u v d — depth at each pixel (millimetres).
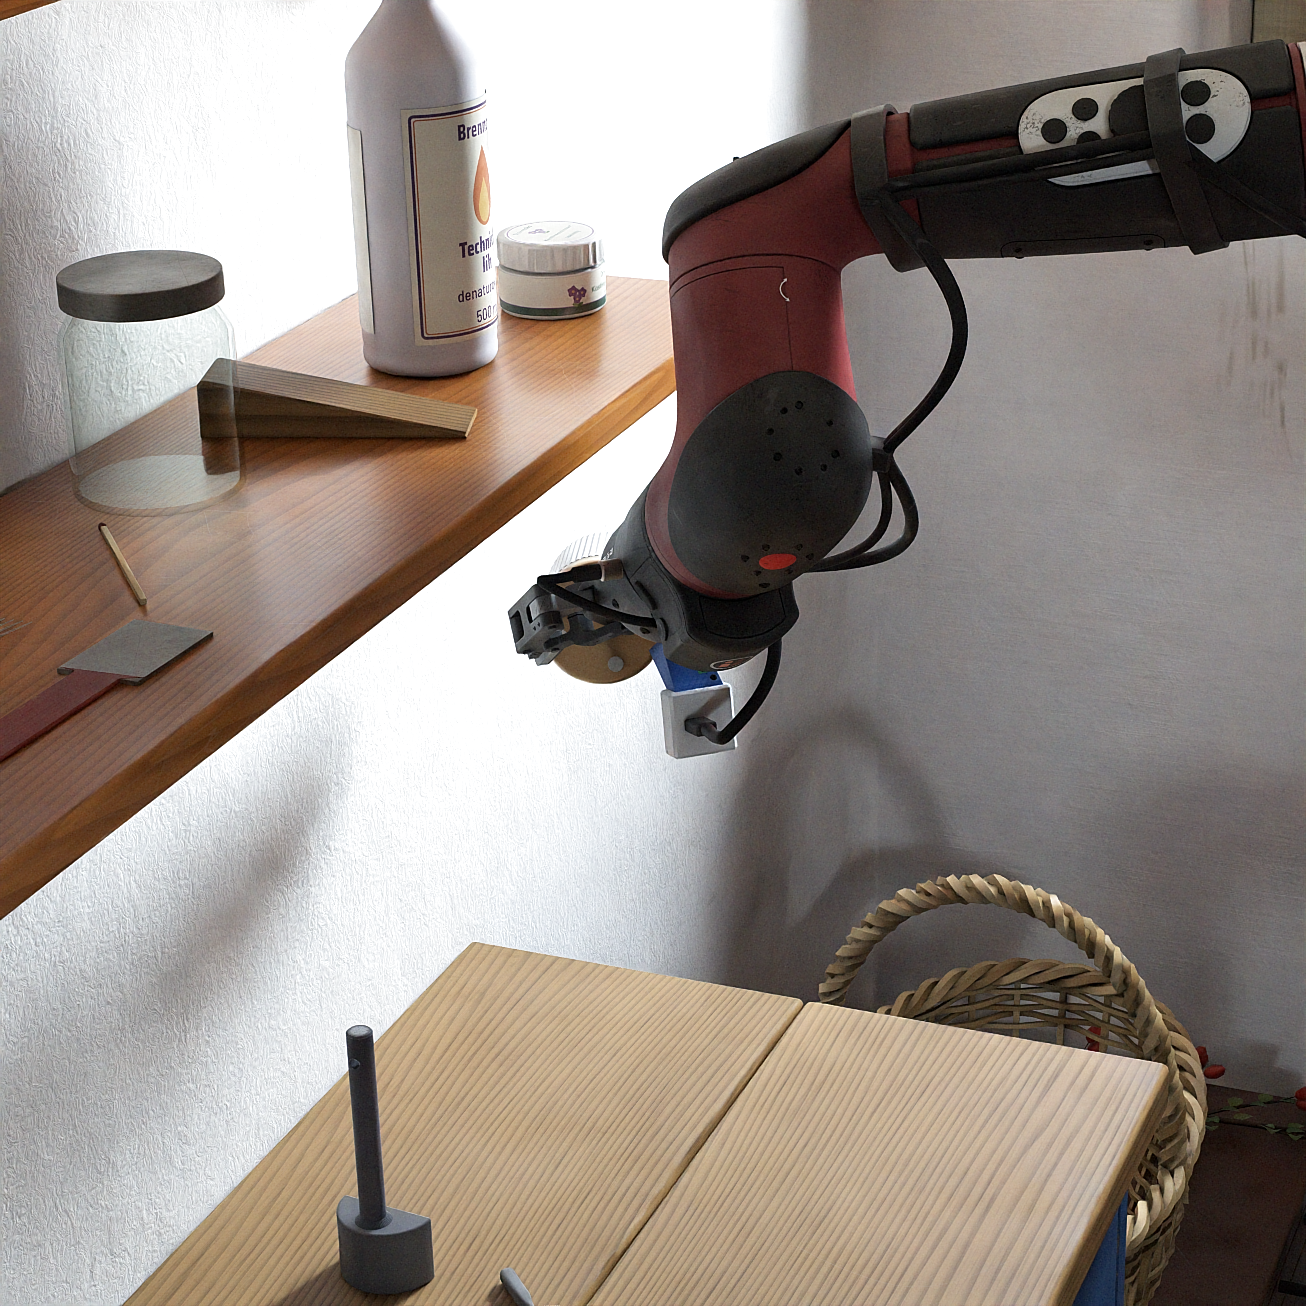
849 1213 1647
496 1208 1661
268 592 1271
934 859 2706
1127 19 2357
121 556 1305
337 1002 1792
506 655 1957
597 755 2123
